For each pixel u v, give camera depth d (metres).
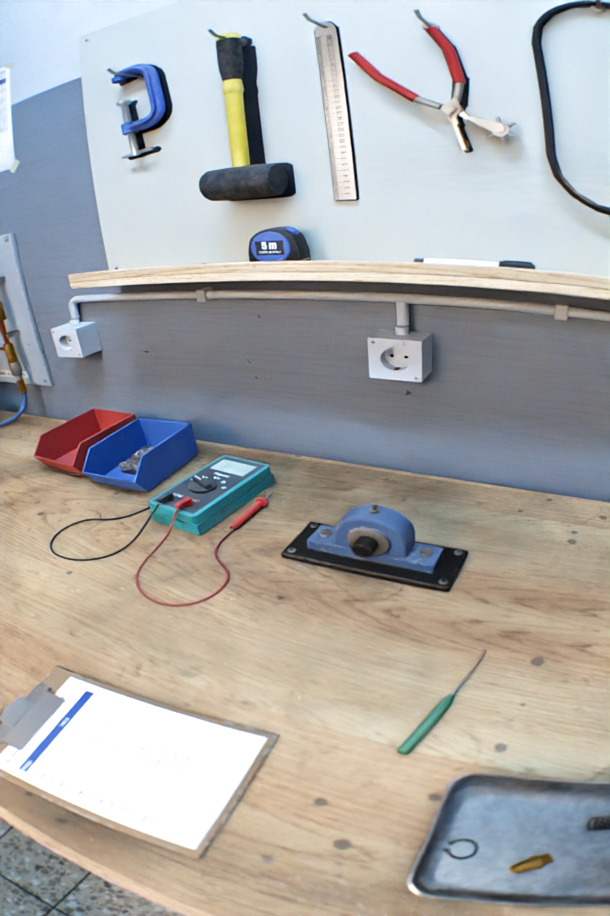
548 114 0.446
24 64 0.647
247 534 0.724
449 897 0.237
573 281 0.510
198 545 0.708
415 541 0.672
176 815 0.343
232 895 0.267
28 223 0.891
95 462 0.858
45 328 1.048
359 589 0.612
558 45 0.384
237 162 0.609
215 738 0.426
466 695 0.457
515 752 0.386
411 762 0.392
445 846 0.301
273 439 0.973
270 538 0.713
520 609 0.556
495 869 0.270
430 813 0.338
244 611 0.590
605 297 0.504
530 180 0.526
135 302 0.909
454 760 0.388
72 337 0.958
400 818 0.337
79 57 0.613
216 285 0.823
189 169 0.686
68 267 0.921
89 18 0.548
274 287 0.786
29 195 0.847
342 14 0.444
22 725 0.425
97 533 0.743
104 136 0.692
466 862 0.282
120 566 0.673
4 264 0.969
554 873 0.254
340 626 0.560
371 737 0.423
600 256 0.550
